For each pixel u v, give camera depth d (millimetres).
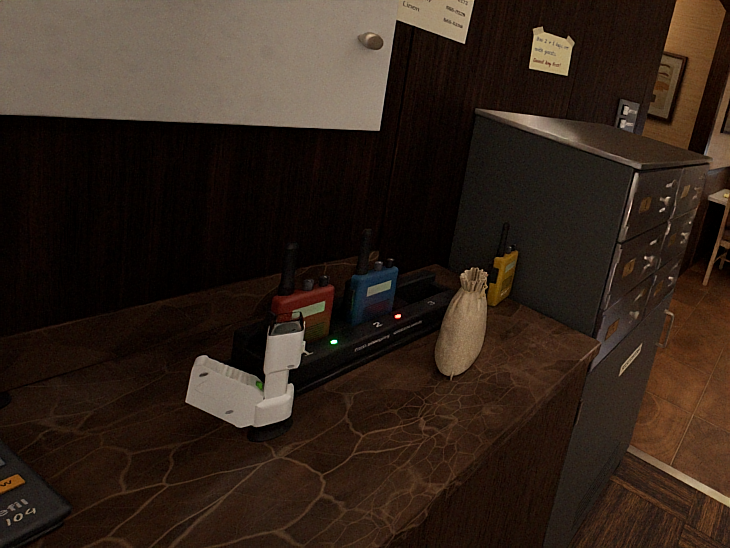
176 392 452
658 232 967
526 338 710
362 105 559
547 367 654
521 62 917
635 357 1127
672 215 1022
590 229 780
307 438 443
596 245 779
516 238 833
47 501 321
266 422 425
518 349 677
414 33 673
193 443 408
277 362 418
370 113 572
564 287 808
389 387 535
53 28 325
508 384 597
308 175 592
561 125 963
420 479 435
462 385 572
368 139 656
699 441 1650
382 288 596
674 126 3046
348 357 538
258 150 530
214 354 510
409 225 775
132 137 429
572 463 896
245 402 411
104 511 340
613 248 771
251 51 438
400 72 671
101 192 421
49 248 402
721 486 1474
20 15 311
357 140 640
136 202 446
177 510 354
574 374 682
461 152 837
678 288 3017
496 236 847
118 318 461
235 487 382
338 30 506
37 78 325
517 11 861
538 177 805
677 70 2992
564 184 789
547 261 815
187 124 463
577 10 1043
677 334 2392
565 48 1044
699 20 2927
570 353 704
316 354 503
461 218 871
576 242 791
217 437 419
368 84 558
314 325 520
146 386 449
